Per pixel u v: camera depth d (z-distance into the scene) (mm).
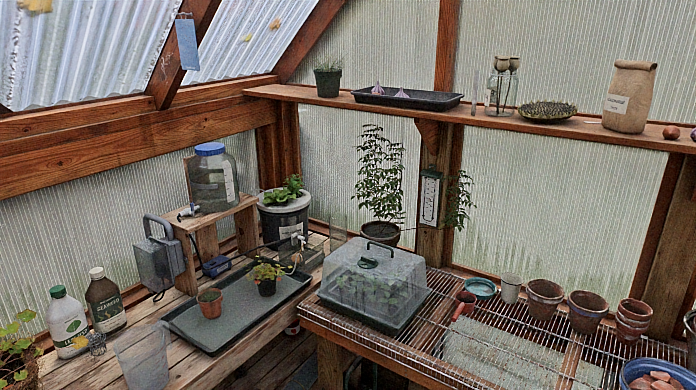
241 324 1372
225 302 1482
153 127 1428
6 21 945
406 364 1250
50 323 1199
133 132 1376
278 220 1745
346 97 1521
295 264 1610
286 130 1911
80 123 1252
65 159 1228
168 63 1321
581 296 1342
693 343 1095
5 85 1089
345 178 1870
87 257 1409
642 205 1260
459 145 1503
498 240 1554
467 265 1660
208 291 1408
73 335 1244
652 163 1213
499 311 1522
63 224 1326
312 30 1702
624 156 1247
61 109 1236
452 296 1499
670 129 975
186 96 1519
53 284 1339
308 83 1820
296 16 1652
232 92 1682
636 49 1152
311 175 1980
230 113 1681
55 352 1280
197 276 1644
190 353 1274
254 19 1491
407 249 1779
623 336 1250
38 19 980
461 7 1372
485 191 1523
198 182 1594
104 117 1304
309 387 1786
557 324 1413
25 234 1246
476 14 1353
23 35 987
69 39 1082
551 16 1240
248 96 1737
